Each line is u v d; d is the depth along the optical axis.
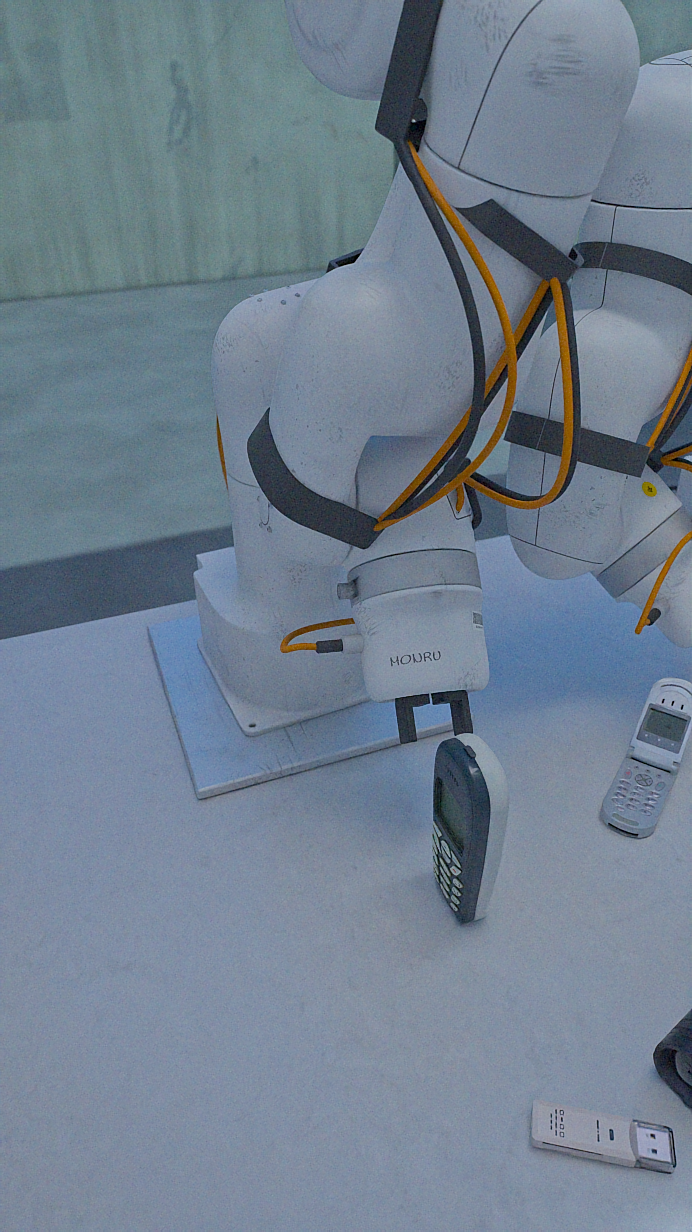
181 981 0.454
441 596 0.467
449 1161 0.380
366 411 0.399
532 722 0.621
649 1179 0.374
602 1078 0.410
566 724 0.619
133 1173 0.378
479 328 0.350
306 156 5.129
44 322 4.578
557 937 0.473
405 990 0.448
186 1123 0.395
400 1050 0.422
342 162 5.222
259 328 0.488
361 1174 0.377
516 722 0.622
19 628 2.185
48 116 4.555
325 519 0.443
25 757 0.598
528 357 0.413
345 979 0.454
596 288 0.502
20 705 0.646
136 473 2.963
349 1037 0.428
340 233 5.441
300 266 5.456
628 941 0.471
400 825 0.542
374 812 0.551
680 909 0.487
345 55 0.362
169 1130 0.393
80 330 4.444
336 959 0.464
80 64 4.489
